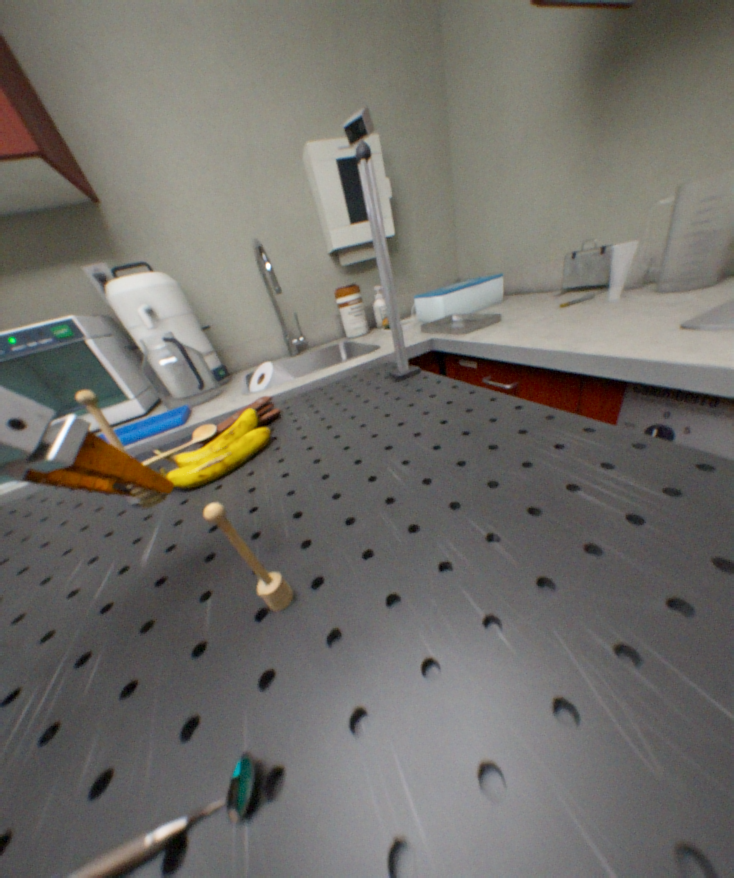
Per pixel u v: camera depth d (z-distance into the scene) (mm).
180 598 266
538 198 1010
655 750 128
